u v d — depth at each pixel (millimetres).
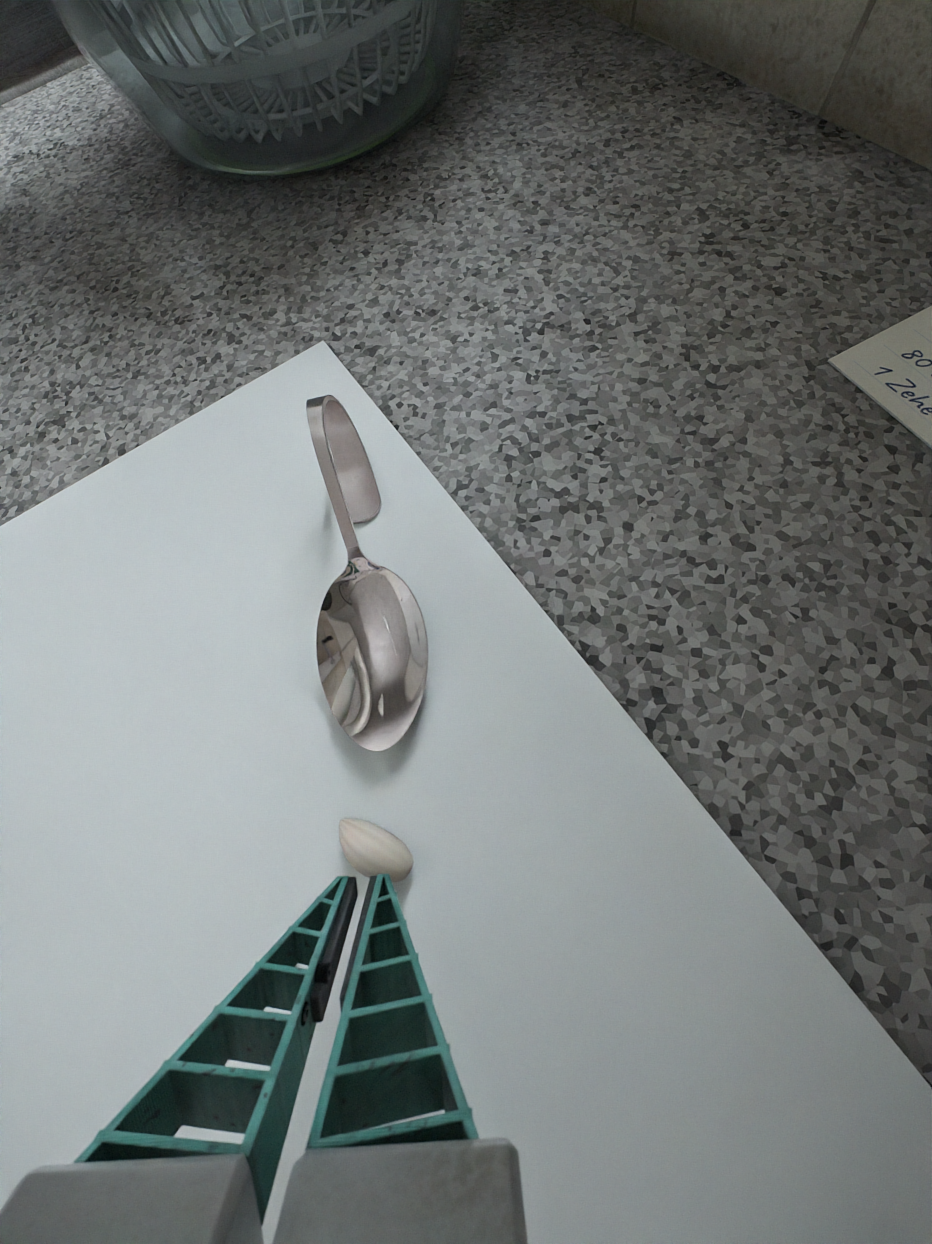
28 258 267
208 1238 51
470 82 278
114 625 172
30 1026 130
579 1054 115
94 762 155
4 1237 52
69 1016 130
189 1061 74
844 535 156
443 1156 57
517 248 223
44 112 328
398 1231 51
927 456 162
